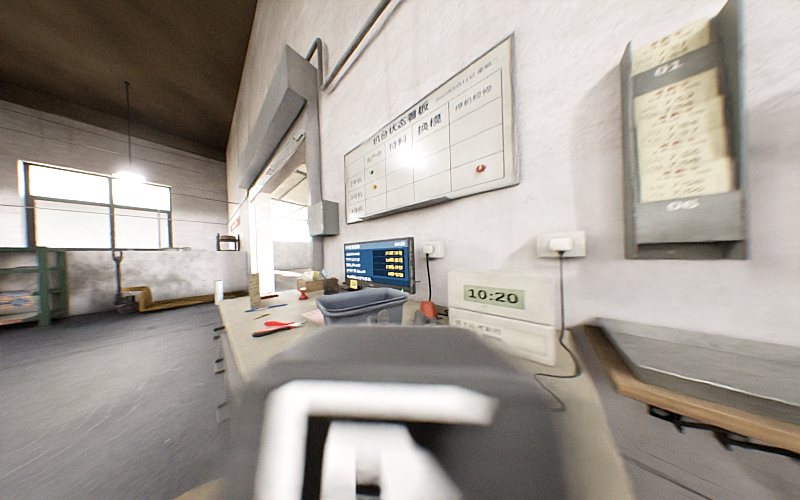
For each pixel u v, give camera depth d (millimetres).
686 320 339
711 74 306
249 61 3063
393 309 401
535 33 479
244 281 3715
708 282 323
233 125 4686
